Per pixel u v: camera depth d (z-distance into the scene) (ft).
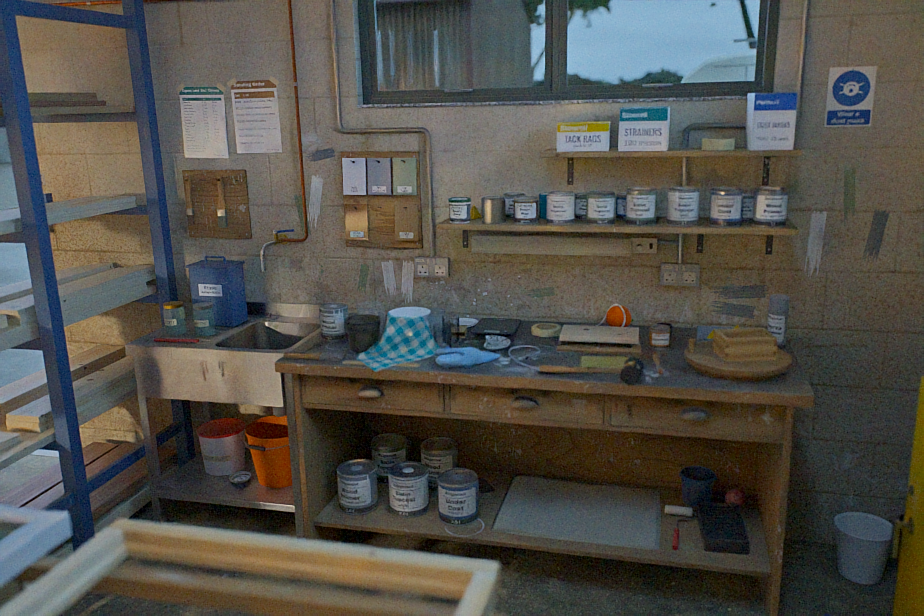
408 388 9.338
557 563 10.418
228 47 11.070
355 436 11.484
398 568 5.490
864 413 10.228
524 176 10.524
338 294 11.594
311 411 10.002
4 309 9.597
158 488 11.214
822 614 9.310
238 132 11.335
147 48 11.151
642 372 8.831
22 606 5.105
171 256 11.865
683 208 9.316
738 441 10.514
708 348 9.129
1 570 5.651
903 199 9.515
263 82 11.065
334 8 10.528
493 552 10.701
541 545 9.500
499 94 10.525
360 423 11.655
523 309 10.976
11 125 9.063
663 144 9.451
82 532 10.300
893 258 9.699
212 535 5.876
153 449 11.066
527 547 9.527
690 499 10.328
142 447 11.482
